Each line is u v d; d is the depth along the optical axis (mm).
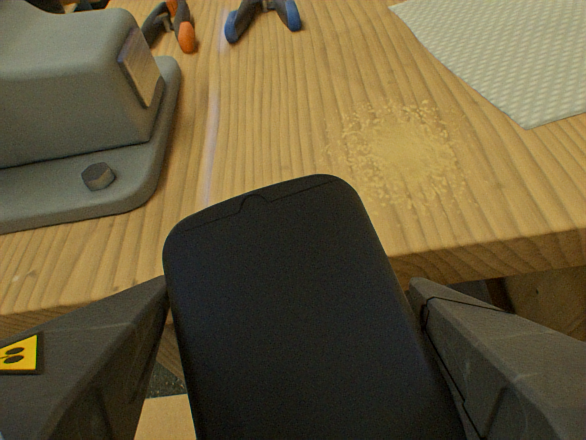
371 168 216
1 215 223
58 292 197
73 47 215
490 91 239
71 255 213
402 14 323
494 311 81
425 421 71
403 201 197
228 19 341
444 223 184
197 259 88
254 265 86
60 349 62
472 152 210
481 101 236
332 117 251
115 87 213
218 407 76
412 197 197
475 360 68
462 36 285
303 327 80
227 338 81
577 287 593
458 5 316
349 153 226
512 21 281
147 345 82
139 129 236
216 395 76
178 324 83
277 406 75
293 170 225
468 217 184
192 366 79
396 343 77
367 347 77
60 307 195
